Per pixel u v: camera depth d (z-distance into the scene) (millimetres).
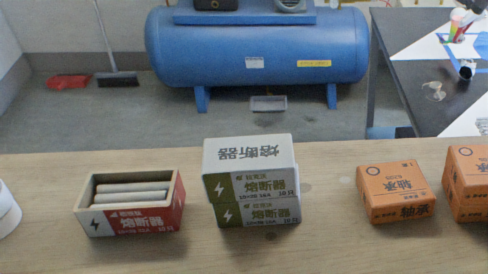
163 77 2891
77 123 2941
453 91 1721
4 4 3003
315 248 369
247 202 360
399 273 356
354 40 2924
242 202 359
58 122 2936
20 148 2732
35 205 383
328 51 2922
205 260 353
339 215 397
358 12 2970
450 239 385
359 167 410
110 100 3150
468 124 1569
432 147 475
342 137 3014
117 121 2983
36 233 361
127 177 378
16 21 3086
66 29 3170
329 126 3094
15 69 3126
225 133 2965
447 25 2154
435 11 2266
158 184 376
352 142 473
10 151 2707
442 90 1722
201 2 2714
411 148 472
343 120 3155
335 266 357
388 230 388
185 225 377
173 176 374
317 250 367
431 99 1670
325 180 428
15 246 351
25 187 397
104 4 3094
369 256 366
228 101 3233
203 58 2823
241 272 347
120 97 3184
